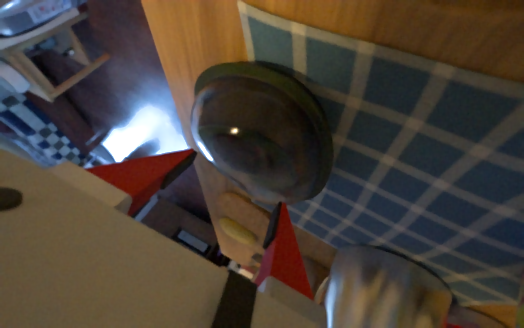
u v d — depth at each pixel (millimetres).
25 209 62
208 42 179
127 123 2744
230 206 387
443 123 139
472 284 237
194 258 74
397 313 236
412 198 193
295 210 302
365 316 241
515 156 135
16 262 54
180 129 2253
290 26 139
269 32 148
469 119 131
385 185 197
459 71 118
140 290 61
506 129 127
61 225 63
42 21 1044
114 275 60
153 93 2026
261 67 150
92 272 59
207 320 63
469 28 108
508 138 130
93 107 2882
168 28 188
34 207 64
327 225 290
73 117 3136
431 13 110
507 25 104
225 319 62
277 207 144
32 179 69
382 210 221
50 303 51
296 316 76
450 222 193
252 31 153
